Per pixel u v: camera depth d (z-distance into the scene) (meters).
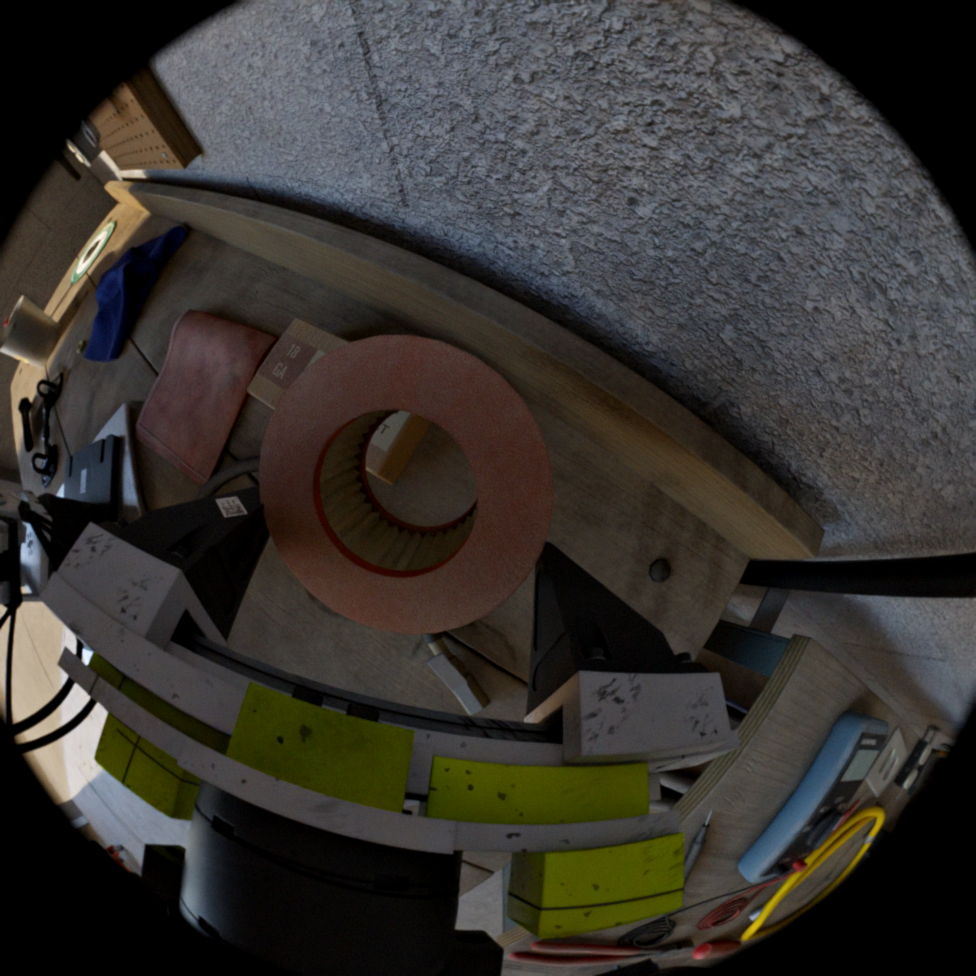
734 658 0.273
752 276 0.101
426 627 0.118
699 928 0.126
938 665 0.134
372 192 0.182
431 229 0.194
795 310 0.098
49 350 0.286
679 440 0.168
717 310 0.128
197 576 0.076
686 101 0.056
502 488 0.108
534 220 0.147
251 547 0.109
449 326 0.212
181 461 0.239
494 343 0.199
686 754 0.070
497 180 0.133
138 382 0.264
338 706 0.072
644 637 0.094
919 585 0.087
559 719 0.079
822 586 0.170
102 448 0.234
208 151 0.183
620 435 0.204
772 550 0.187
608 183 0.106
